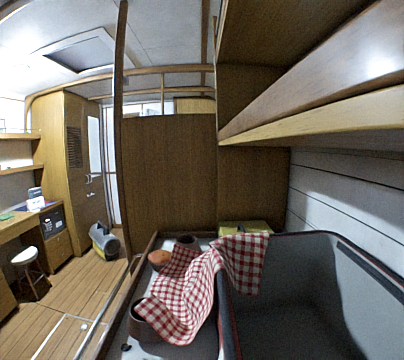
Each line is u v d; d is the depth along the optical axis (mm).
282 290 371
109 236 2002
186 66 1486
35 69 1073
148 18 808
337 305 274
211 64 1475
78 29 771
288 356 236
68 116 1808
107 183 2881
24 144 1677
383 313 157
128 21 809
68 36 809
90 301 1360
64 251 1848
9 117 1397
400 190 213
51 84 1470
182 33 996
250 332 310
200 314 307
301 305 359
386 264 227
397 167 218
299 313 336
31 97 1567
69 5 548
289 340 272
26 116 1639
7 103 1331
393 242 219
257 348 269
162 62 1427
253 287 293
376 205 274
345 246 288
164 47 1170
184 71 1522
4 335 711
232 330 154
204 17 812
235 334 149
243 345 280
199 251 624
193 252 603
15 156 1550
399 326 117
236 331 153
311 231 352
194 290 358
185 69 1492
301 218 602
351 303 237
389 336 127
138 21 824
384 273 181
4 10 341
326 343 238
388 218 239
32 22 553
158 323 293
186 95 2524
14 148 1527
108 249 1965
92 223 2362
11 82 1119
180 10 759
